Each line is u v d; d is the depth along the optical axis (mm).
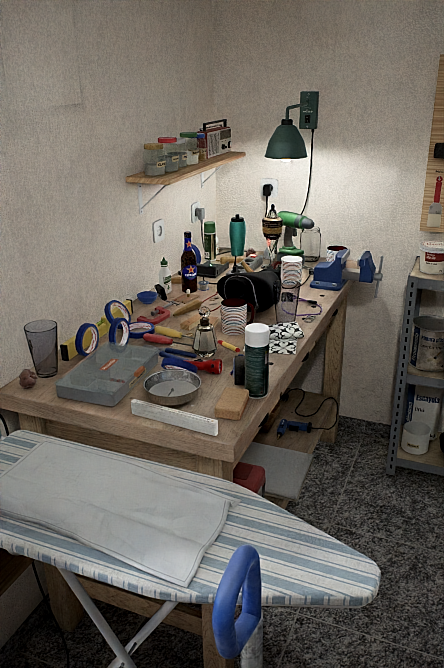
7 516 1214
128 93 2054
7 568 1569
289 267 2341
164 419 1480
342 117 2508
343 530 2398
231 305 1997
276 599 1030
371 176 2551
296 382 3061
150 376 1620
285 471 2283
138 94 2112
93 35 1835
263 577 1063
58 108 1736
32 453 1403
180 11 2299
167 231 2456
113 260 2117
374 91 2425
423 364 2513
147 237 2313
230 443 1400
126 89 2040
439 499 2560
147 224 2299
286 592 1033
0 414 1546
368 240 2656
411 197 2522
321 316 2089
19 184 1634
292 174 2675
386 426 2947
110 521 1158
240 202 2816
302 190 2685
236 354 1826
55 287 1840
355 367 2906
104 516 1165
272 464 2320
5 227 1609
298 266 2345
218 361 1692
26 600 1932
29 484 1300
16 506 1196
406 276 2652
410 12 2277
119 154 2057
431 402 2721
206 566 1087
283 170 2684
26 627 1932
